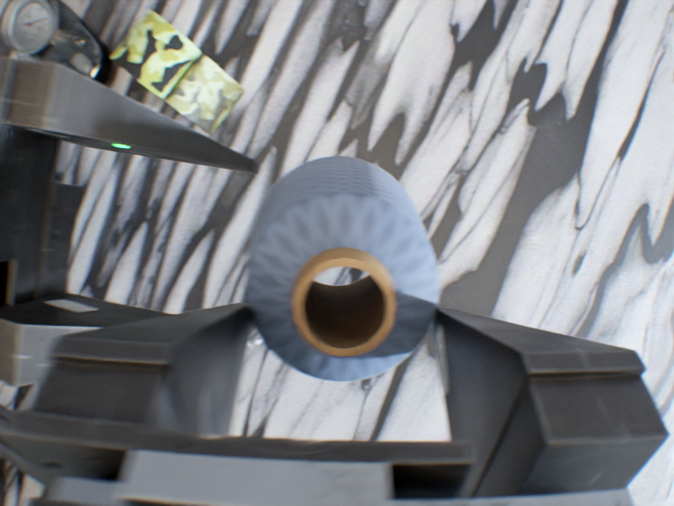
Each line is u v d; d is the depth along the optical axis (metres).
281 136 0.422
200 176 0.427
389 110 0.416
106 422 0.079
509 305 0.412
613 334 0.407
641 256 0.404
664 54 0.399
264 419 0.427
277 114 0.422
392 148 0.416
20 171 0.188
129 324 0.117
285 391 0.425
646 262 0.404
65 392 0.087
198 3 0.425
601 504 0.073
